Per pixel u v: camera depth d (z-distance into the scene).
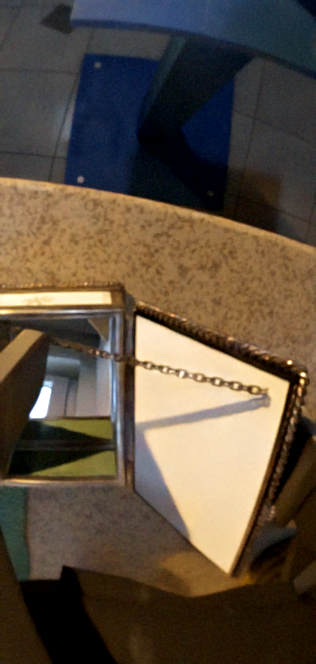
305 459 0.070
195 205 0.988
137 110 0.857
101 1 0.141
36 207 0.123
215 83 0.443
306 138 0.969
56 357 0.137
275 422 0.069
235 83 0.872
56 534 0.185
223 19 0.157
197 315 0.150
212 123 0.904
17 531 0.174
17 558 0.184
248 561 0.236
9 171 0.866
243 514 0.080
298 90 0.900
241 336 0.157
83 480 0.130
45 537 0.185
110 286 0.138
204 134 0.914
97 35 0.746
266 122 0.934
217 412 0.083
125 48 0.780
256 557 0.236
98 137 0.870
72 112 0.837
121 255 0.136
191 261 0.141
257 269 0.148
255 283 0.150
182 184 0.960
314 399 0.180
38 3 0.649
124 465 0.129
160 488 0.113
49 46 0.733
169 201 0.972
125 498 0.181
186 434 0.095
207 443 0.088
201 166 0.949
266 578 0.205
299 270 0.151
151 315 0.100
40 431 0.148
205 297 0.148
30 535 0.183
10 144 0.837
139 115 0.838
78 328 0.135
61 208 0.125
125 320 0.110
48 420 0.147
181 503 0.104
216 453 0.086
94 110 0.837
